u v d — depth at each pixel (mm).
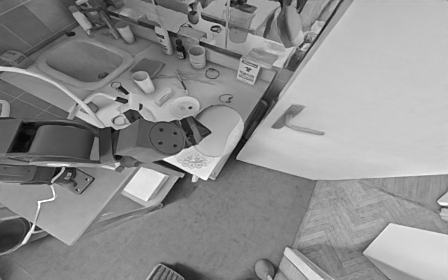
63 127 187
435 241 961
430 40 230
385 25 227
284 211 1307
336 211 1310
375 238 1235
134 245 1202
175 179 1207
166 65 790
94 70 939
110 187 540
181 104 690
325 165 916
